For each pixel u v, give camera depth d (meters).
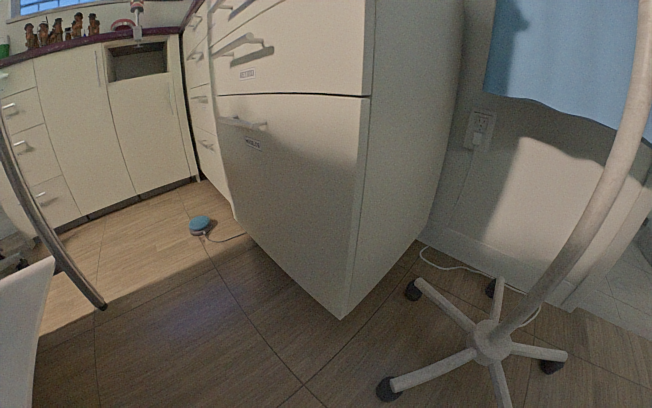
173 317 0.418
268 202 0.413
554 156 0.353
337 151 0.232
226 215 0.860
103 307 0.364
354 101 0.193
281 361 0.367
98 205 0.711
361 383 0.327
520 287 0.484
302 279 0.428
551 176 0.370
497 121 0.441
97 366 0.231
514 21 0.229
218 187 0.920
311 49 0.205
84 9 0.491
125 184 0.805
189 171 1.068
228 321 0.441
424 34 0.237
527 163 0.412
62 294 0.344
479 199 0.543
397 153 0.284
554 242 0.391
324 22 0.180
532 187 0.417
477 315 0.440
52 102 0.416
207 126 0.767
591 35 0.135
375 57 0.178
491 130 0.430
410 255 0.672
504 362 0.307
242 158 0.443
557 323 0.342
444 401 0.268
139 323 0.373
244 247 0.693
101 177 0.697
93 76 0.529
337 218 0.272
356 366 0.362
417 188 0.423
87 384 0.183
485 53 0.396
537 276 0.438
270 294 0.531
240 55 0.317
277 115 0.292
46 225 0.234
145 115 0.787
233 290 0.529
